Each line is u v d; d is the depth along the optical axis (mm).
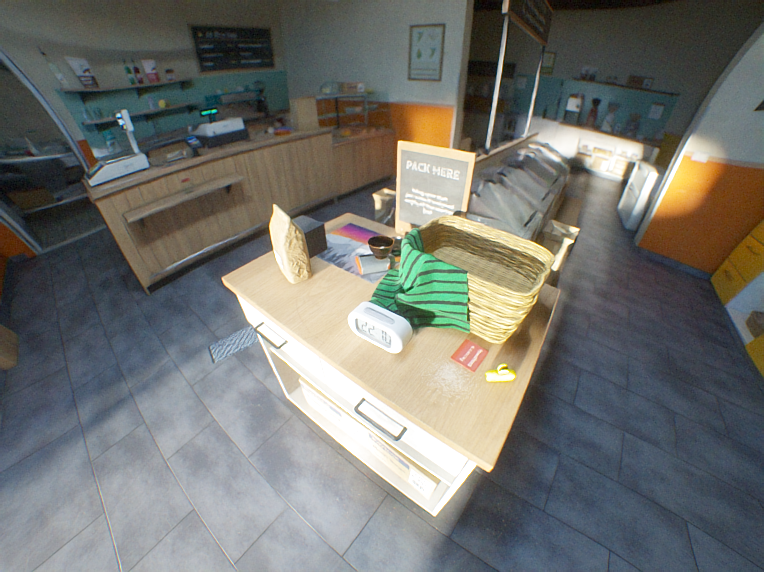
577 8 3734
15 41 2052
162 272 2005
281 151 2535
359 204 3435
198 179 2020
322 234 926
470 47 5629
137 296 2023
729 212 1986
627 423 1269
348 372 586
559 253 902
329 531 956
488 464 440
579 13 4142
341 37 3393
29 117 4013
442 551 906
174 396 1373
